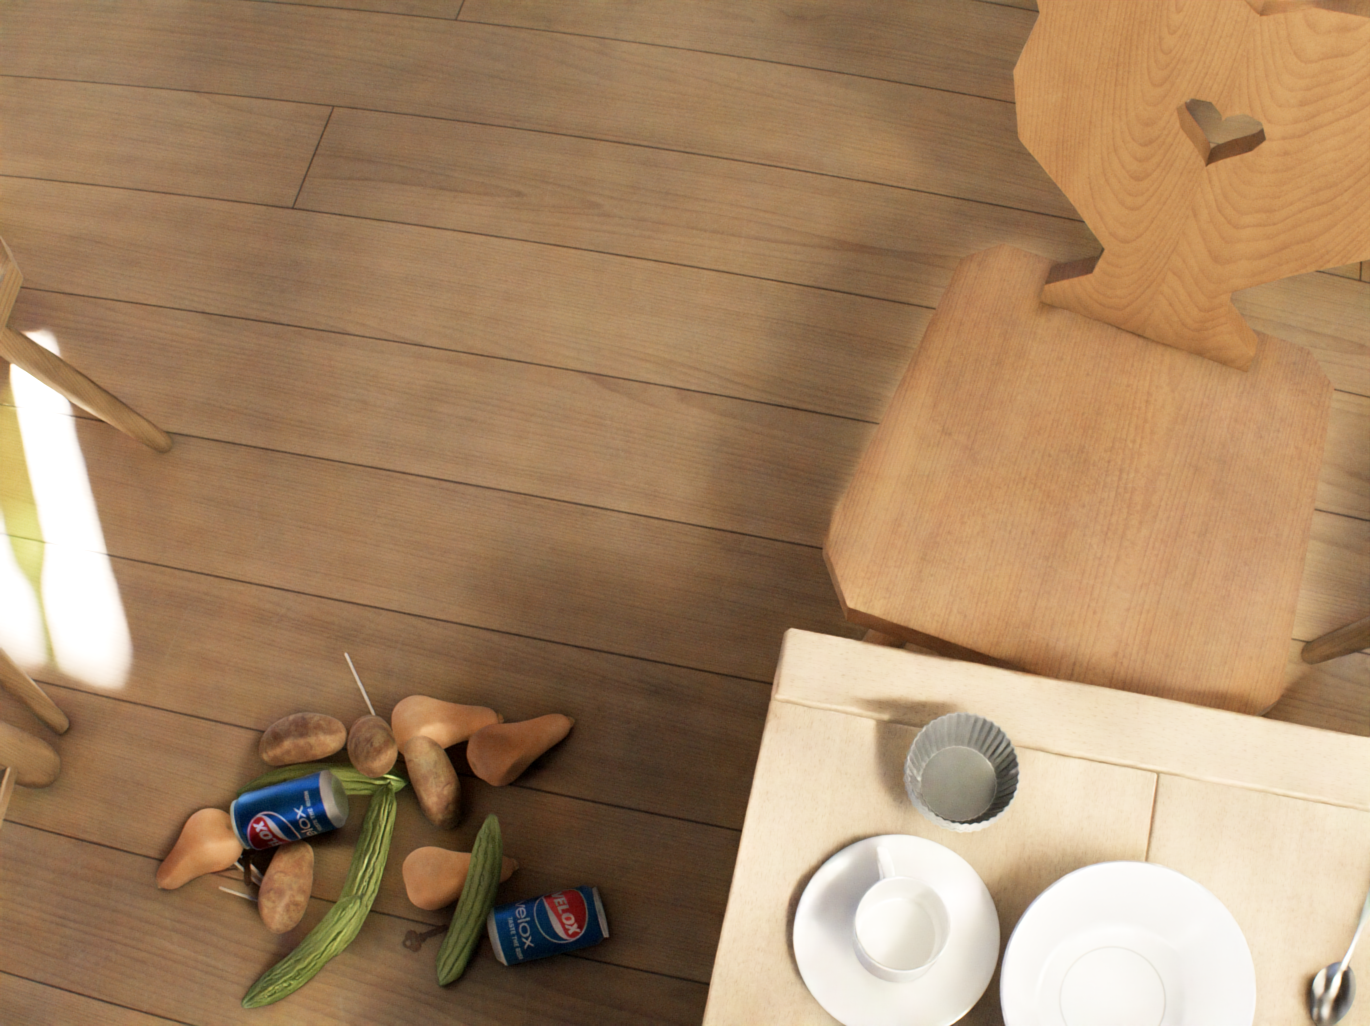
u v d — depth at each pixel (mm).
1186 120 1266
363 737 1732
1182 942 974
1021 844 1020
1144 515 1423
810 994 987
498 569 1886
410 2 2161
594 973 1738
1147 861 1019
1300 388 1469
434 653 1851
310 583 1876
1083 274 1444
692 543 1901
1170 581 1403
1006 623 1388
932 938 986
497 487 1919
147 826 1776
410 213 2044
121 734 1811
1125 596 1398
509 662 1850
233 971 1727
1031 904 942
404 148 2077
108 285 2006
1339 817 1029
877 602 1391
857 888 1001
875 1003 977
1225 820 1028
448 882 1712
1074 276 1450
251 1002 1699
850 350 1988
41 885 1750
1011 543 1411
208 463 1924
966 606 1392
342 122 2091
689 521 1910
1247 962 933
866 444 1947
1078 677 1373
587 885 1769
